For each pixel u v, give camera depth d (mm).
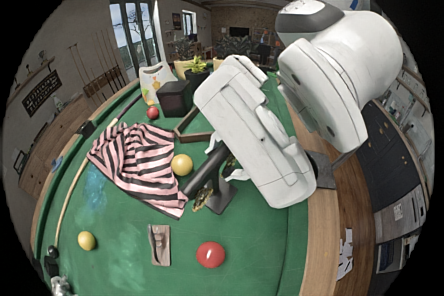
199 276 155
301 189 120
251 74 122
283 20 82
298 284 105
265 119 111
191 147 338
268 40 4403
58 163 239
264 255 177
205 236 205
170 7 1682
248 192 260
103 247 158
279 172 133
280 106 402
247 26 4118
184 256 179
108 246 163
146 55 2071
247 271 160
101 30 687
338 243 132
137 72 2045
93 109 1236
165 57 2542
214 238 203
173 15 1952
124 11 863
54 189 198
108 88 1395
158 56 2451
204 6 2941
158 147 317
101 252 148
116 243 173
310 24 57
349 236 621
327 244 139
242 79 118
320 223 168
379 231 426
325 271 105
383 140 657
